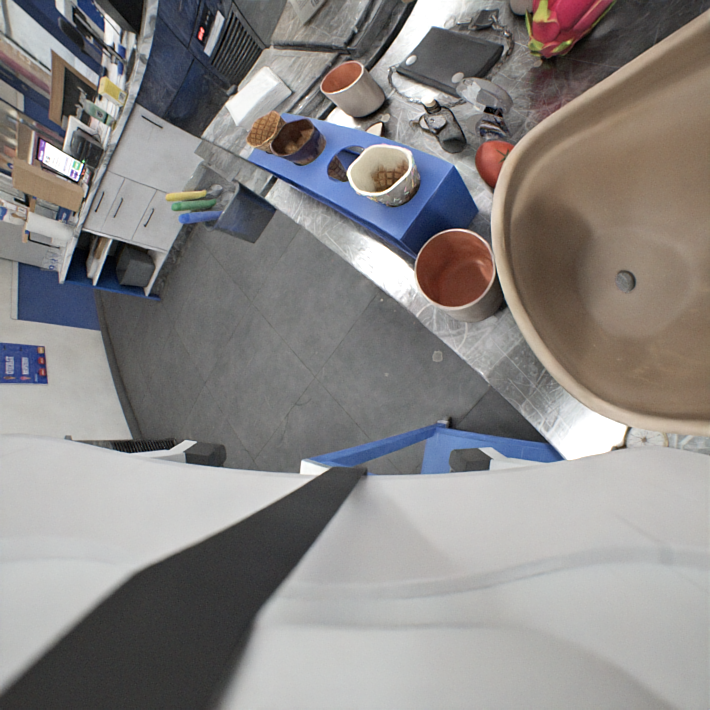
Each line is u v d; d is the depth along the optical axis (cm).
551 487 5.3
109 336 313.7
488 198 36.8
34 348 222.3
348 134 35.6
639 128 21.4
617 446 27.0
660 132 21.4
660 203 24.1
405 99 43.7
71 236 162.4
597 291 28.8
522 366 34.0
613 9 29.9
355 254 46.3
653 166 22.8
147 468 5.8
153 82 136.9
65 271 168.4
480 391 120.0
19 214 169.9
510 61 34.9
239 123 56.3
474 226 37.7
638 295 26.1
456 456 11.1
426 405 130.6
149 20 123.9
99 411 235.4
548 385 32.3
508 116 34.9
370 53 48.4
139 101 138.5
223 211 65.0
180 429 216.9
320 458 58.5
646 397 20.0
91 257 195.2
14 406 178.8
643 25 28.4
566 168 25.0
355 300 151.1
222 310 199.8
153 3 122.5
